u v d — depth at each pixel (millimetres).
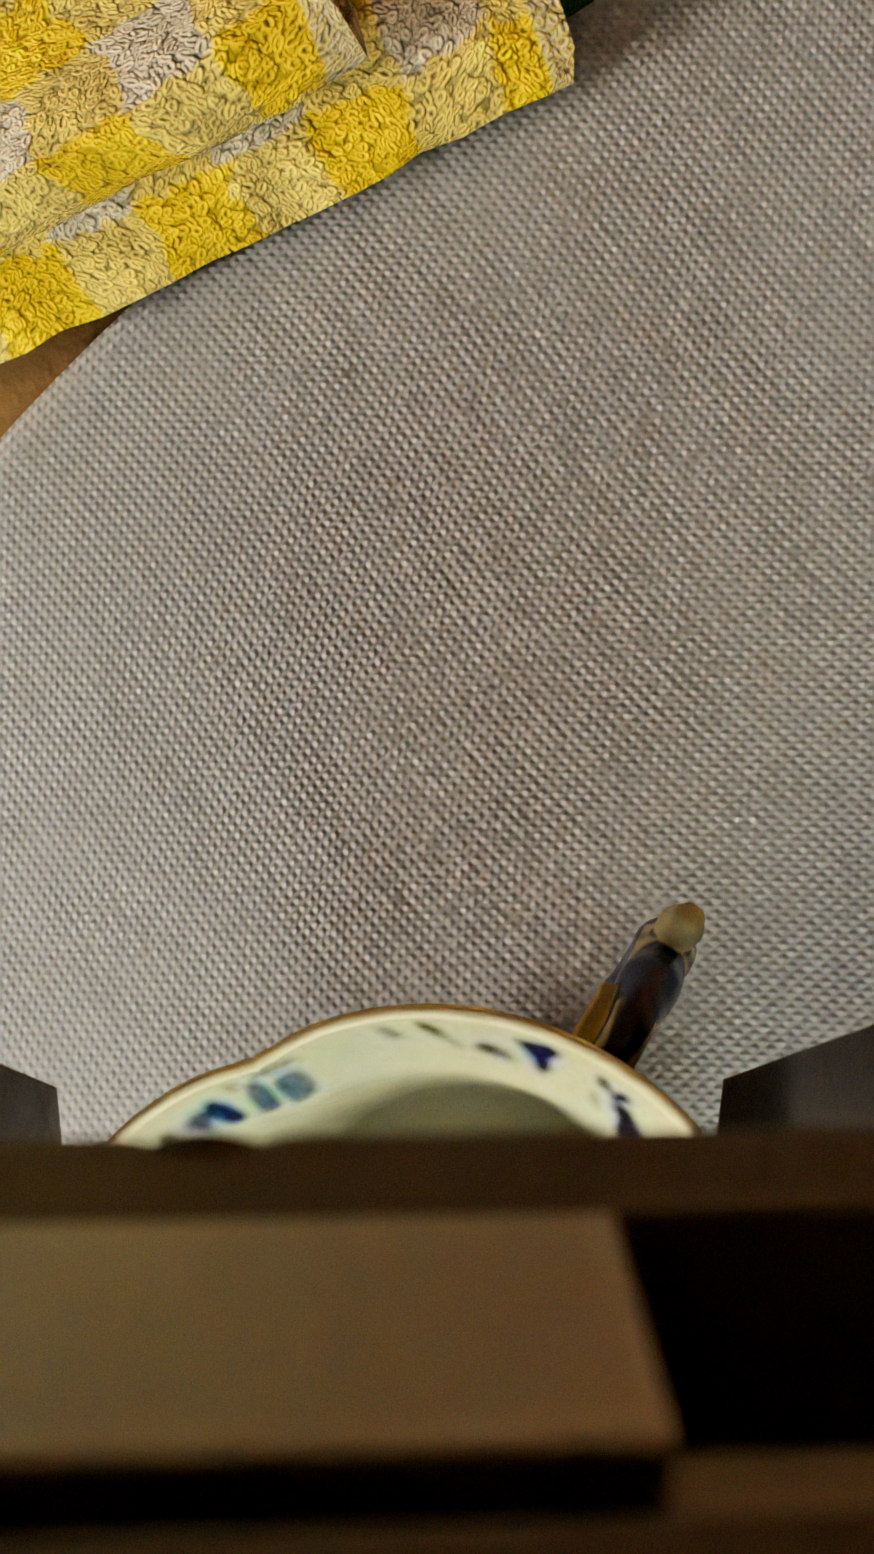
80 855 197
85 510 200
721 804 186
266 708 195
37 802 198
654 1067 185
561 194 193
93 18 179
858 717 184
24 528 201
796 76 190
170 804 196
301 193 191
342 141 187
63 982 196
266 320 198
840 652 185
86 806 197
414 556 194
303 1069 131
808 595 186
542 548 191
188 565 197
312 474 196
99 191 180
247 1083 130
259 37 171
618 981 138
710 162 191
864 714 184
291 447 196
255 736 195
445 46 183
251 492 197
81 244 190
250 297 199
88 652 198
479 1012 125
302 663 195
